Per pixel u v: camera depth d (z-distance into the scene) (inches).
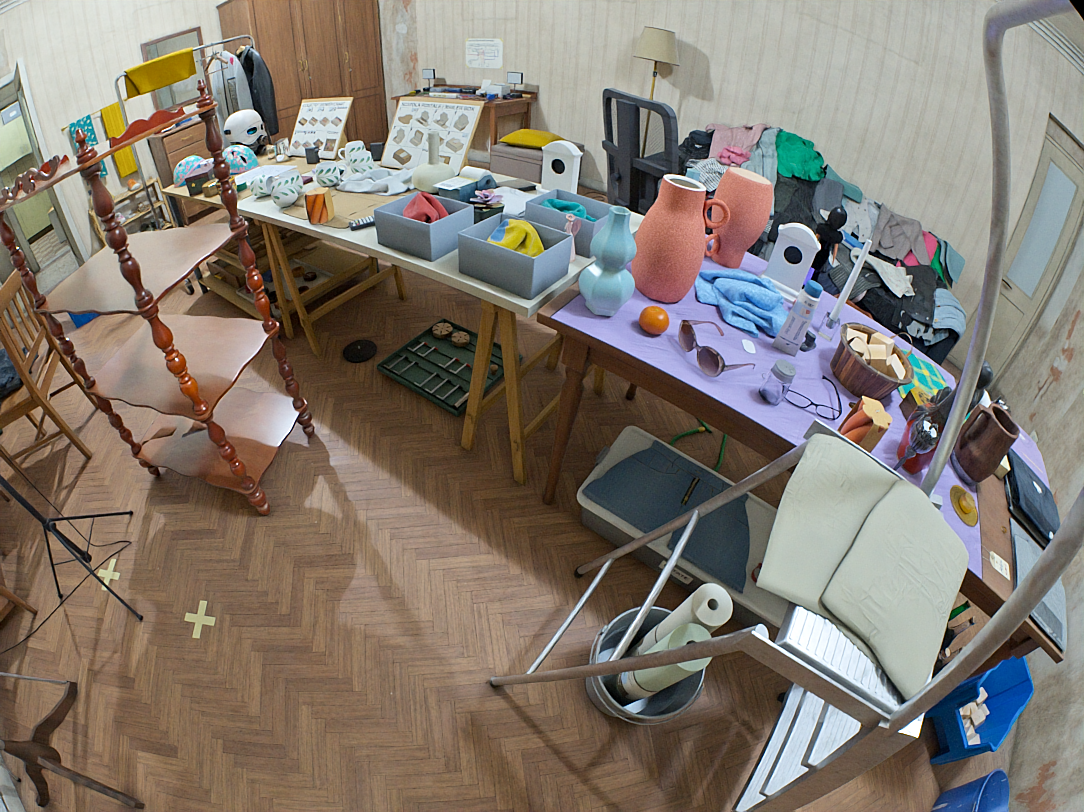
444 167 51.95
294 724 41.32
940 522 15.01
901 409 29.59
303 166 69.50
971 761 26.28
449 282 40.58
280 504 59.31
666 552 47.47
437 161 51.55
